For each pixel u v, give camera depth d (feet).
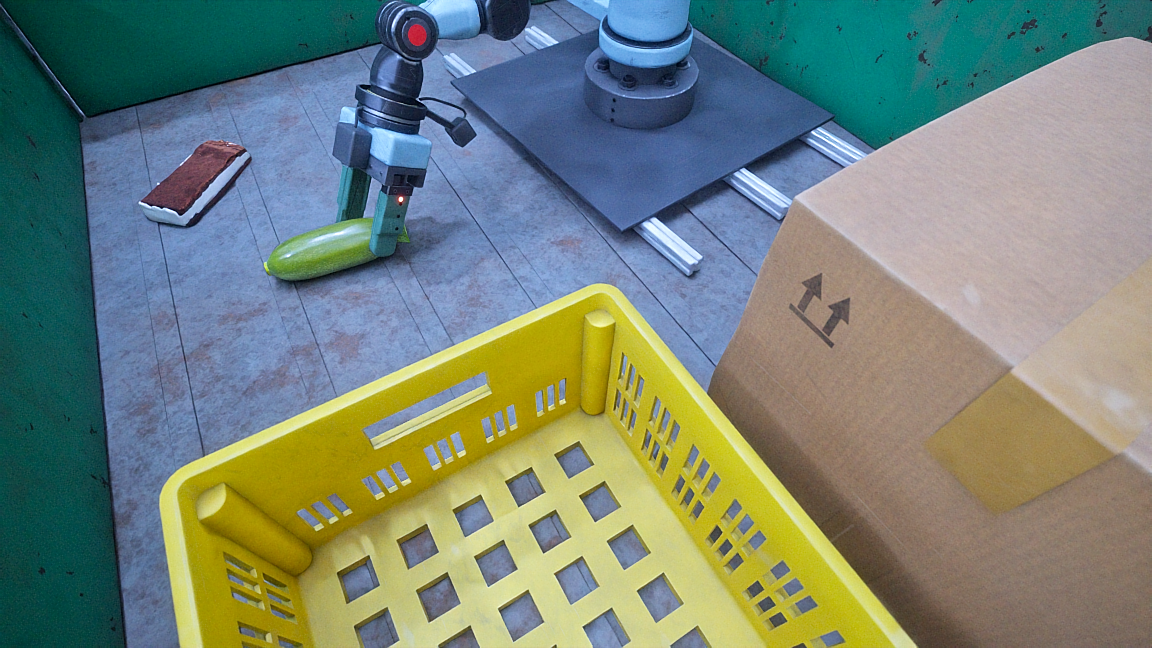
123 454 1.601
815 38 2.573
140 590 1.384
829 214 1.017
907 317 0.936
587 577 1.421
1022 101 1.251
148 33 2.502
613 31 2.298
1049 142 1.156
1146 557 0.763
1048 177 1.084
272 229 2.159
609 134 2.419
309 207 2.253
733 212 2.271
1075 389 0.787
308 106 2.676
